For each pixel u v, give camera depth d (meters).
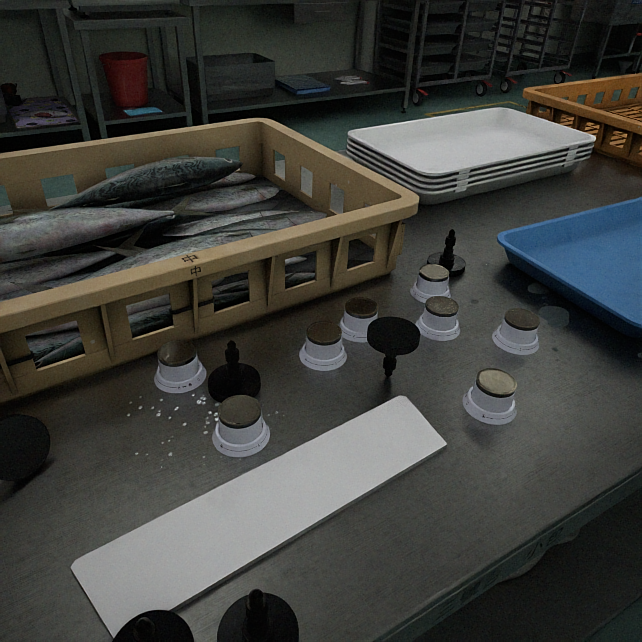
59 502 0.422
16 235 0.605
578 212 0.898
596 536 1.149
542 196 0.948
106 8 3.140
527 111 1.273
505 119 1.166
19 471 0.431
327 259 0.635
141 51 3.977
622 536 1.151
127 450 0.465
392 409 0.508
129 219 0.680
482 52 5.589
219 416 0.458
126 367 0.551
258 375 0.534
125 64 3.474
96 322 0.508
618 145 1.187
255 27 4.303
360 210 0.626
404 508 0.427
